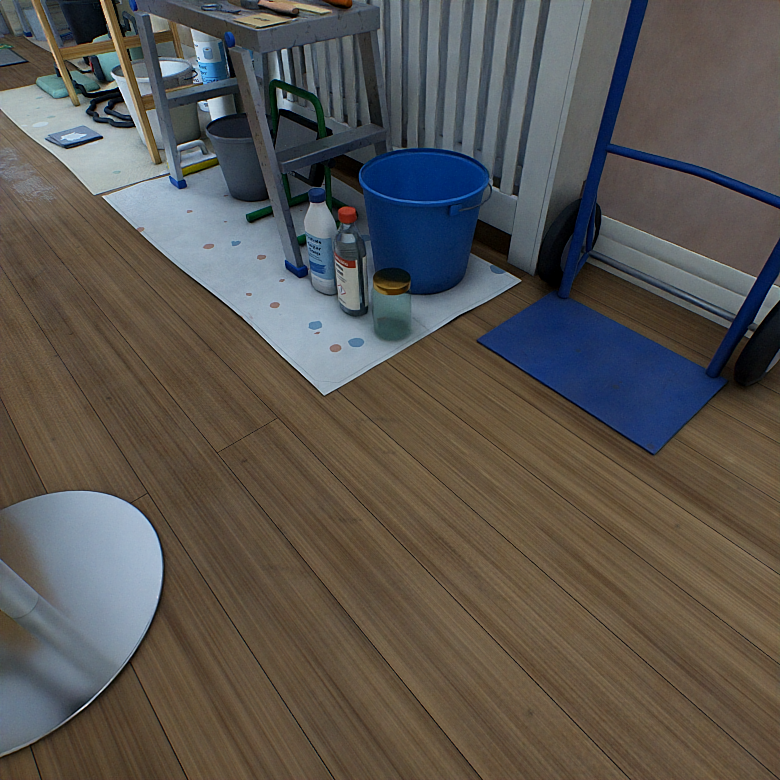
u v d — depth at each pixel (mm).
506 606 736
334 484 881
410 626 718
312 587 758
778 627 712
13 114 2161
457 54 1175
